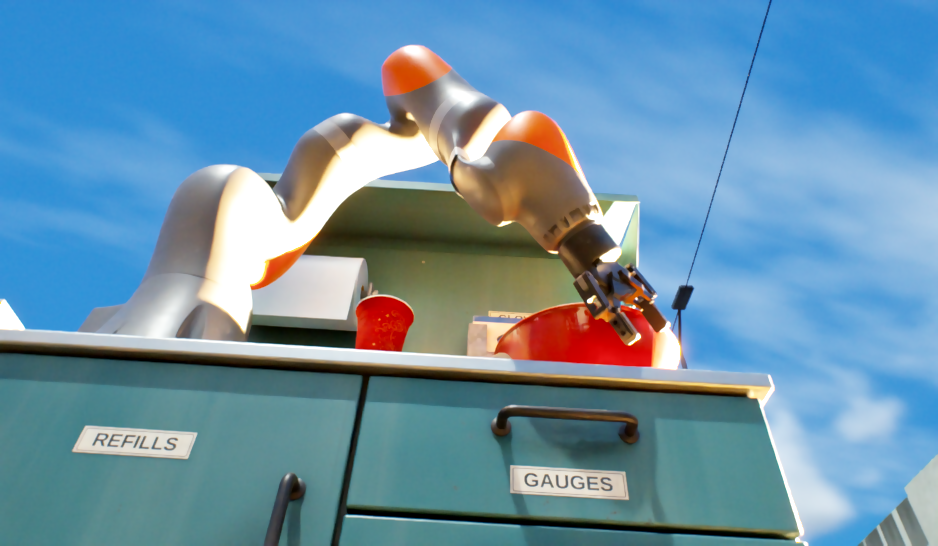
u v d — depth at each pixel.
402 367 0.746
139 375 0.734
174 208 1.001
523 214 0.901
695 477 0.674
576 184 0.885
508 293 1.490
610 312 0.809
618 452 0.691
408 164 1.231
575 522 0.638
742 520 0.642
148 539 0.605
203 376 0.737
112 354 0.752
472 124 1.012
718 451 0.696
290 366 0.754
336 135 1.133
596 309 0.812
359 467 0.666
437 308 1.448
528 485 0.659
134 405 0.706
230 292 0.937
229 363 0.755
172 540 0.605
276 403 0.716
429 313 1.436
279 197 1.156
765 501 0.658
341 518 0.647
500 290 1.496
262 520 0.622
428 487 0.654
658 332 0.883
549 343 0.900
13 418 0.688
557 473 0.670
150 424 0.690
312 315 1.198
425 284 1.499
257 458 0.668
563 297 1.488
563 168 0.888
